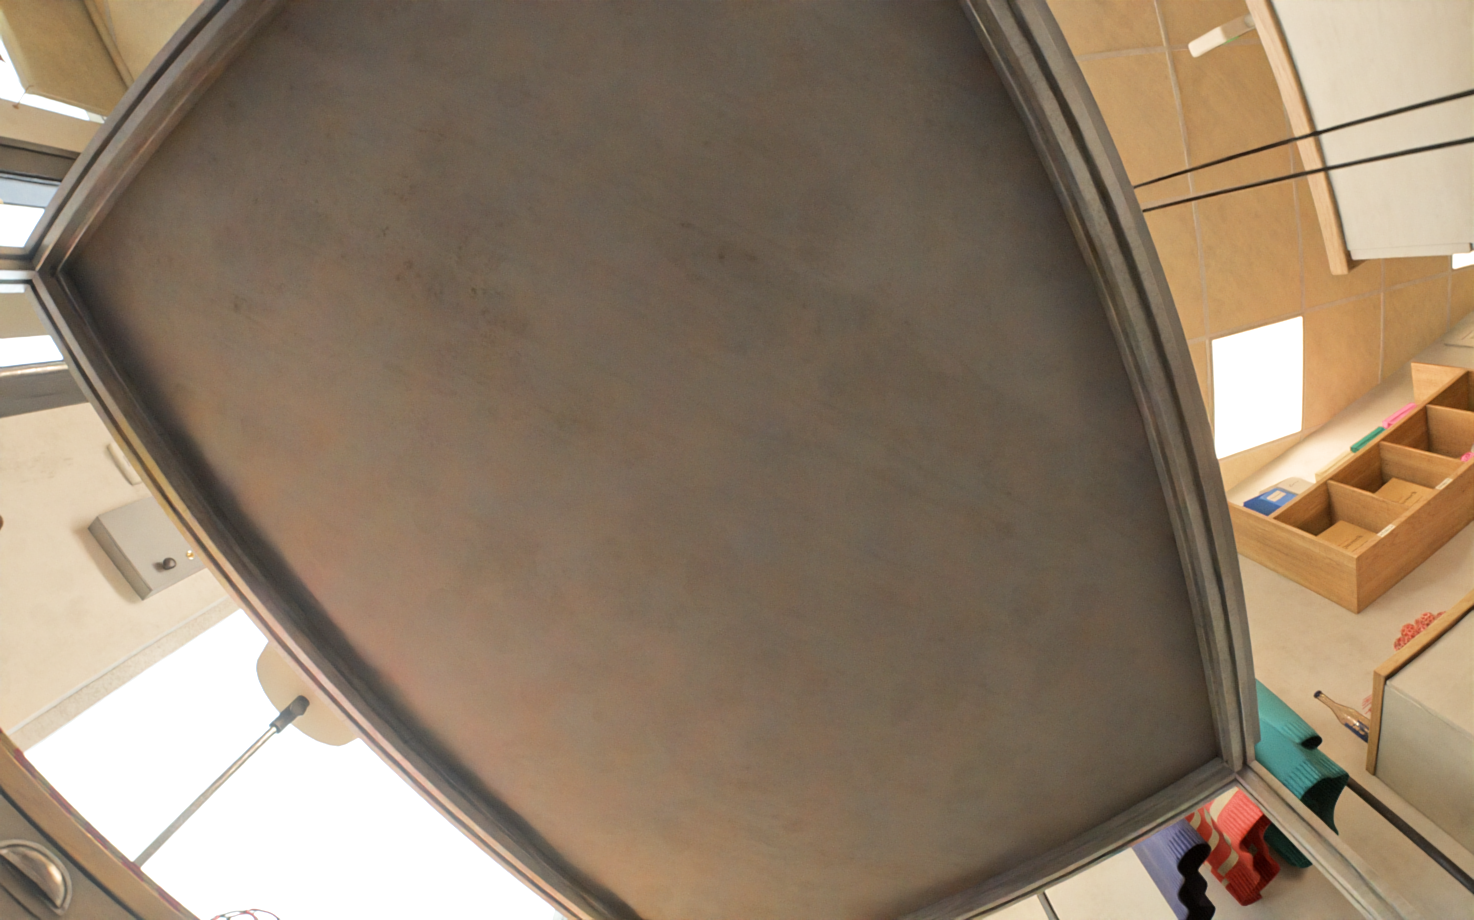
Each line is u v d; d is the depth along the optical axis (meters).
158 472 0.573
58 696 0.782
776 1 0.480
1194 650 0.747
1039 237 0.560
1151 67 1.664
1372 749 0.990
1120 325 0.573
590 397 0.609
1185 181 1.800
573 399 0.609
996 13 0.445
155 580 1.052
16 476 0.859
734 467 0.638
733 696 0.741
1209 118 1.716
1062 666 0.743
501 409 0.610
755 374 0.605
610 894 0.888
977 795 0.823
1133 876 1.227
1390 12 0.398
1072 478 0.651
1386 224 0.554
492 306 0.574
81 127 1.272
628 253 0.561
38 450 0.927
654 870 0.864
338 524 0.651
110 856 0.399
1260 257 1.888
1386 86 0.455
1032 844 0.875
